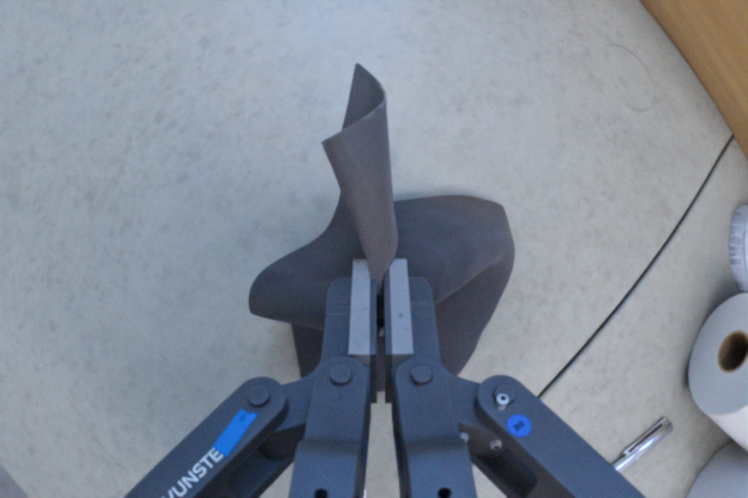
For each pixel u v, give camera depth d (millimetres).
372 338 112
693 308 270
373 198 117
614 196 253
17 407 219
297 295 162
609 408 268
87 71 203
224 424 94
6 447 220
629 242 258
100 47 202
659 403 274
